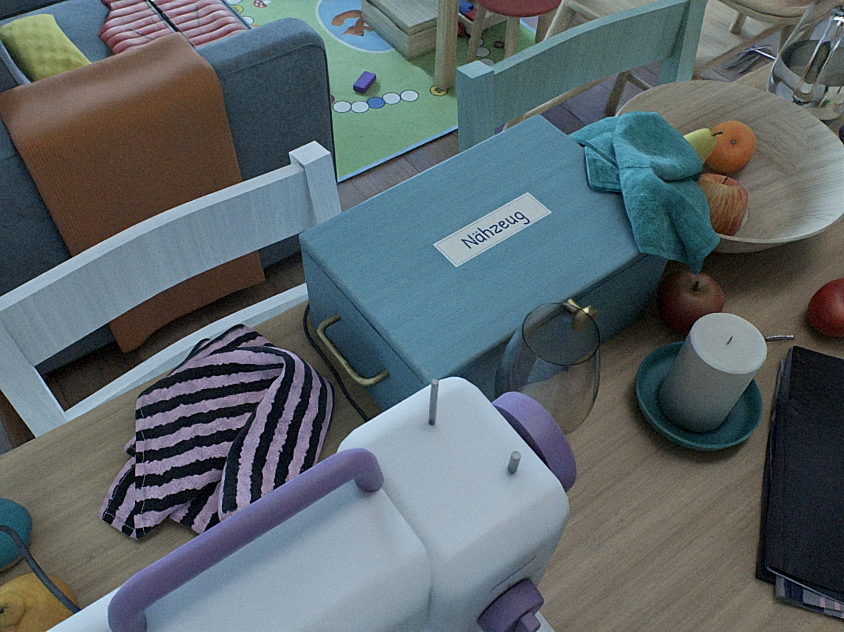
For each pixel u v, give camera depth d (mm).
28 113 1251
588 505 715
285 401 696
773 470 720
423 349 641
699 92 966
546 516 418
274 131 1506
